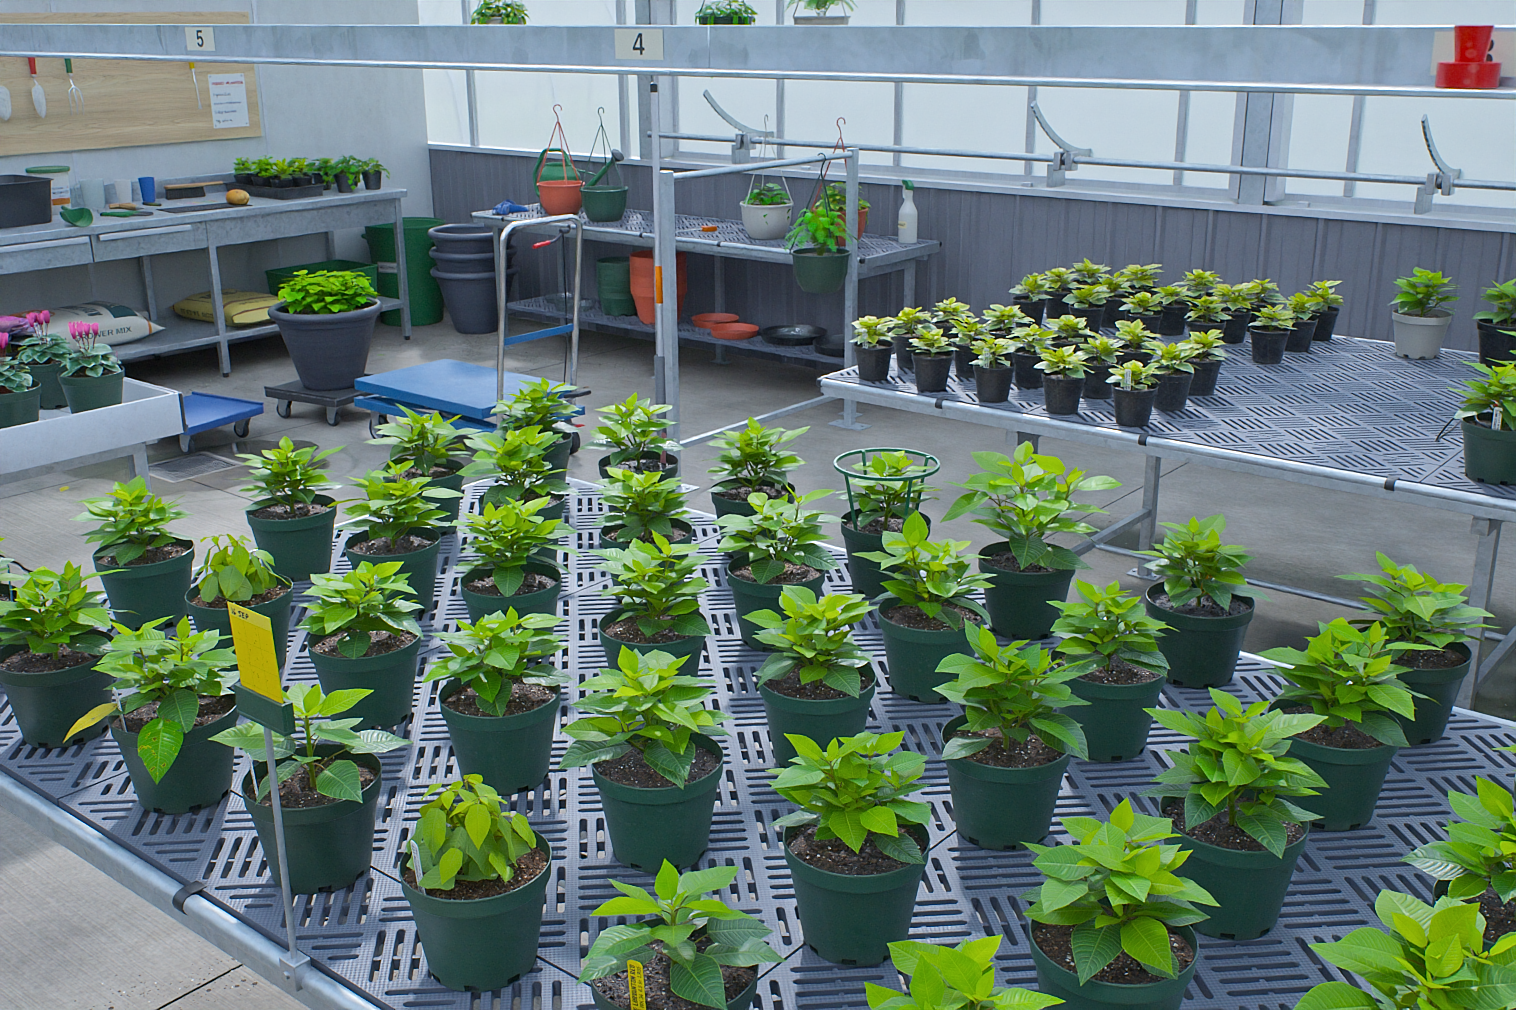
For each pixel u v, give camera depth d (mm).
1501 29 775
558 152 8675
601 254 8637
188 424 6270
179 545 2679
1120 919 1436
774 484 2987
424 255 8844
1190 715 1771
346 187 8204
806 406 6467
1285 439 3703
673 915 1449
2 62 7277
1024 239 6896
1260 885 1681
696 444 5950
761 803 2036
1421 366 4433
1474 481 3363
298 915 1781
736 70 1063
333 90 8738
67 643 2175
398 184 9213
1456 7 5635
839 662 2124
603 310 8019
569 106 8555
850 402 6710
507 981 1657
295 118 8581
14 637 2159
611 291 7914
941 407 4094
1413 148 5849
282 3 8384
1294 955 1693
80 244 7022
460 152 9187
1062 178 6652
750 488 2974
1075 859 1474
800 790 1679
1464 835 1516
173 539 2567
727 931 1480
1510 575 4940
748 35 1078
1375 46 815
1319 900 1798
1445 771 2096
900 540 2345
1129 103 6531
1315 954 1695
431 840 1602
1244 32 857
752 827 1965
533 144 8814
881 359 4279
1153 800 2040
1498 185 5485
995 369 4014
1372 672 1885
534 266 9017
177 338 7607
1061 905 1421
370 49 1345
